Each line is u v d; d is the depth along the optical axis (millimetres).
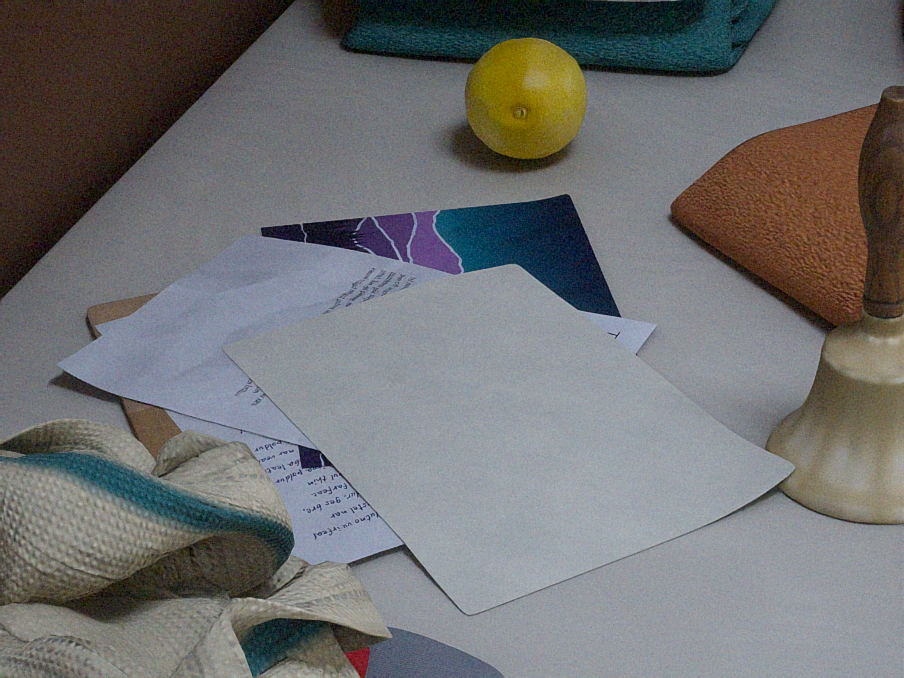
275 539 670
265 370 921
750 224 983
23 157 1020
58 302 986
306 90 1173
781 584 796
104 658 583
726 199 1001
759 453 858
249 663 621
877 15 1238
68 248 1029
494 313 959
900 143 776
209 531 648
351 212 1052
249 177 1087
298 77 1187
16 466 640
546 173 1082
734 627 776
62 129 1054
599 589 796
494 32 1186
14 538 625
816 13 1243
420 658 731
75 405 912
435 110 1147
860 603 785
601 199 1056
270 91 1173
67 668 587
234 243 1027
